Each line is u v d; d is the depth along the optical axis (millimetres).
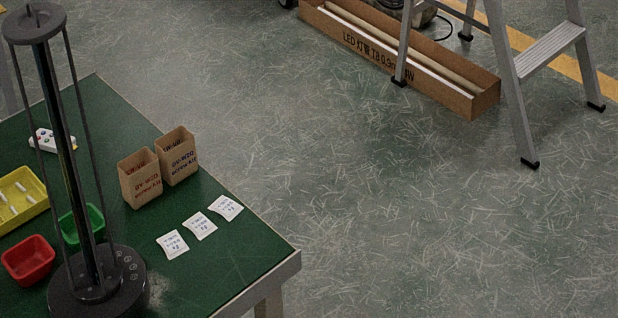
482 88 3210
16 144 1710
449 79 3269
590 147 2935
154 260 1451
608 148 2926
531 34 3474
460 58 3245
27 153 1687
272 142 3056
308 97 3244
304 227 2728
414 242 2651
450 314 2434
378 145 3009
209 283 1405
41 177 1630
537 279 2511
